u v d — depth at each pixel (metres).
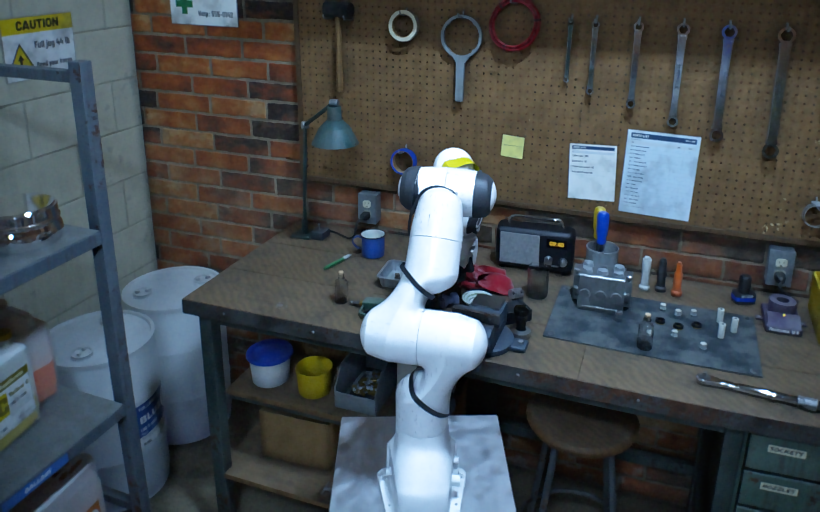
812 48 1.998
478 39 2.312
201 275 2.888
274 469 2.356
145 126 2.907
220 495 2.368
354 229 2.680
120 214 2.848
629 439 1.949
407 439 1.407
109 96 2.724
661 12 2.106
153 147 2.922
